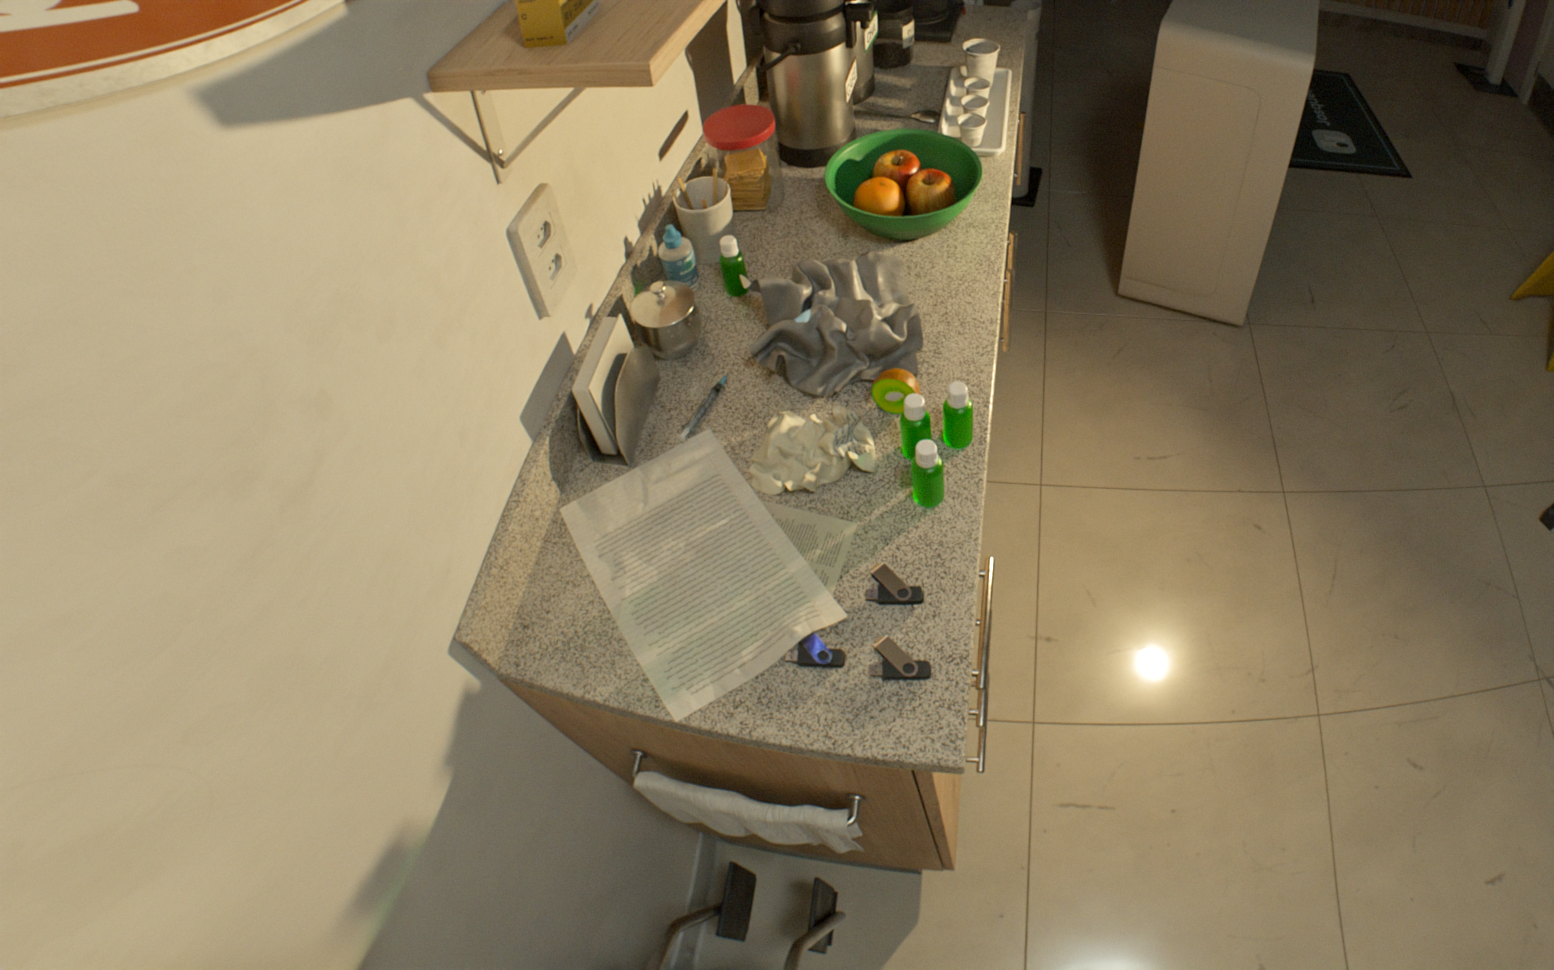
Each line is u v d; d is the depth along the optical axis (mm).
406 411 553
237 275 382
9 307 300
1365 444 2093
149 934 373
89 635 332
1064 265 2581
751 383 969
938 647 734
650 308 941
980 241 1206
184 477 359
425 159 572
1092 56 3713
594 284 930
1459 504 1938
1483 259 2759
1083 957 1100
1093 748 1453
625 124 984
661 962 718
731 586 759
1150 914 1169
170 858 374
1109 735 1477
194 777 377
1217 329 2404
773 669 696
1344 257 2708
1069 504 1916
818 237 1189
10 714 316
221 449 376
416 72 543
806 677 694
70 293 315
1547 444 2095
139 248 335
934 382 995
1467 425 2151
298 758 426
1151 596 1736
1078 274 2553
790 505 843
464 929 571
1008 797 1360
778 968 1039
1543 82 3636
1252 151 2022
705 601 741
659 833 984
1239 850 1272
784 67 1209
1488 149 3398
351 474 477
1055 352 2295
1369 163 3179
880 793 736
